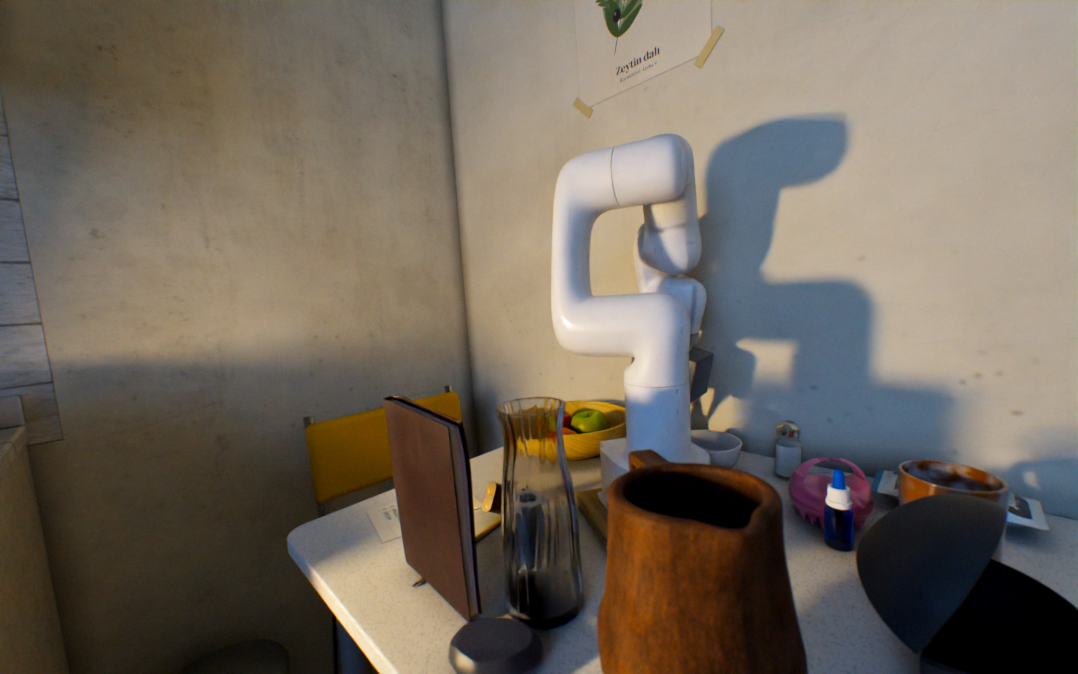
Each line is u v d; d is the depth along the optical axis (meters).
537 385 1.167
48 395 0.736
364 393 1.128
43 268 0.729
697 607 0.229
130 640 0.818
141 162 0.811
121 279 0.795
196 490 0.880
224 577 0.918
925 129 0.576
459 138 1.280
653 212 0.623
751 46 0.708
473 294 1.320
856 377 0.660
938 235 0.579
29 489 0.686
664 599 0.237
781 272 0.716
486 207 1.229
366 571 0.494
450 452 0.369
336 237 1.067
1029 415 0.542
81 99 0.756
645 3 0.826
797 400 0.722
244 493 0.939
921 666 0.282
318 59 1.027
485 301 1.283
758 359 0.758
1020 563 0.443
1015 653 0.333
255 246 0.943
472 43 1.190
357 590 0.462
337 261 1.070
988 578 0.373
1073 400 0.516
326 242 1.050
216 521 0.905
